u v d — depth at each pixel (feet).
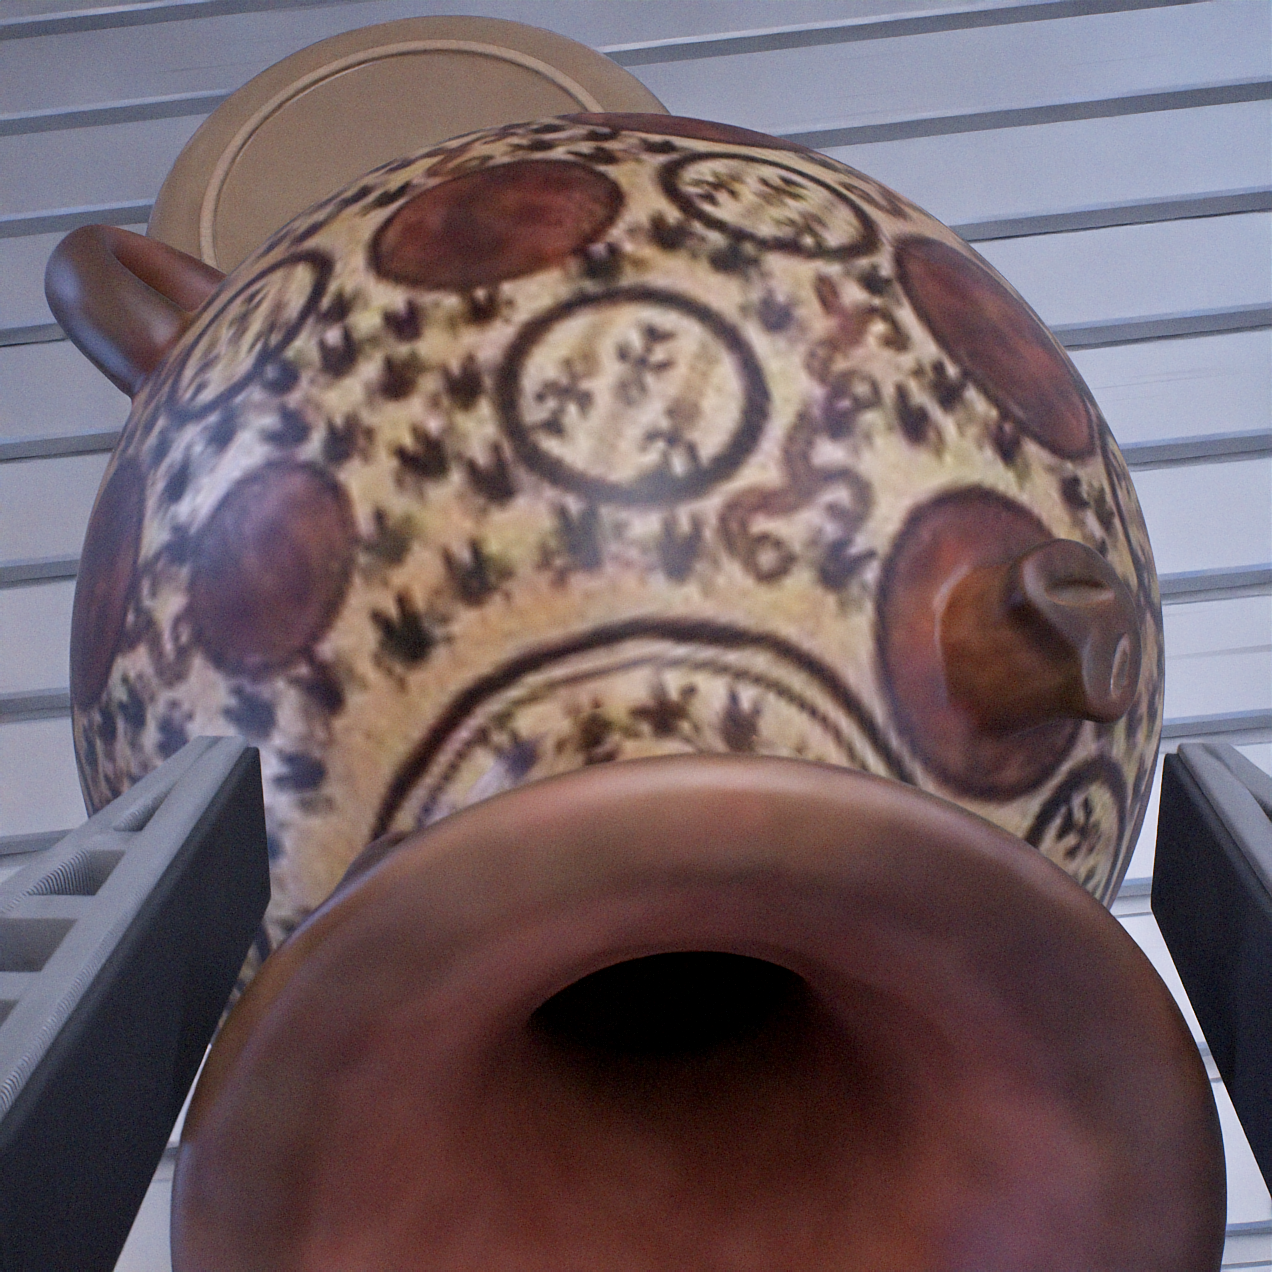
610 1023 0.969
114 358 0.765
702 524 0.589
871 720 0.597
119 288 0.769
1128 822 0.710
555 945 0.402
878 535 0.604
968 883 0.389
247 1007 0.393
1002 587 0.590
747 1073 0.552
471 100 2.068
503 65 2.088
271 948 0.630
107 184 2.206
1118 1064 0.404
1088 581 0.600
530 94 2.066
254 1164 0.403
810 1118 0.506
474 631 0.586
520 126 0.764
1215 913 0.421
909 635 0.602
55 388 2.079
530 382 0.609
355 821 0.599
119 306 0.765
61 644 1.933
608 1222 0.496
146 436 0.709
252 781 0.471
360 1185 0.420
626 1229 0.496
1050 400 0.697
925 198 2.111
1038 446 0.669
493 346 0.620
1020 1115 0.421
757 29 2.242
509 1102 0.483
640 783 0.380
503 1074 0.472
